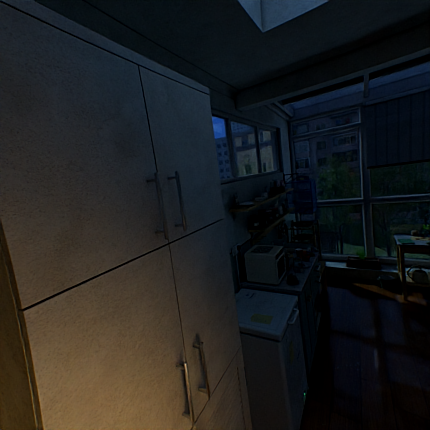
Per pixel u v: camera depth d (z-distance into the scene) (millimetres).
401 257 3372
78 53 602
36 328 504
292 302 2067
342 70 2148
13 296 493
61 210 546
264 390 1841
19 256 483
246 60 1944
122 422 662
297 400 1946
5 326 526
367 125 3873
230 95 2537
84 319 580
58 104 555
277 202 3596
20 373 526
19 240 484
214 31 1517
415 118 3616
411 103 3611
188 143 943
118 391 652
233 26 1496
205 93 1068
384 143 3812
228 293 1159
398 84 3657
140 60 761
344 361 2551
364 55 2067
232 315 1182
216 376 1041
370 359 2551
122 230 671
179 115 905
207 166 1051
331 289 3906
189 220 926
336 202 4318
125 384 670
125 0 1207
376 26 1797
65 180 556
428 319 3057
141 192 733
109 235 638
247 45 1728
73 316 560
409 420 2006
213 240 1066
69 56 584
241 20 1454
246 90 2558
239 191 2645
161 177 808
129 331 682
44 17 550
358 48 2078
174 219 853
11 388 556
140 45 1516
